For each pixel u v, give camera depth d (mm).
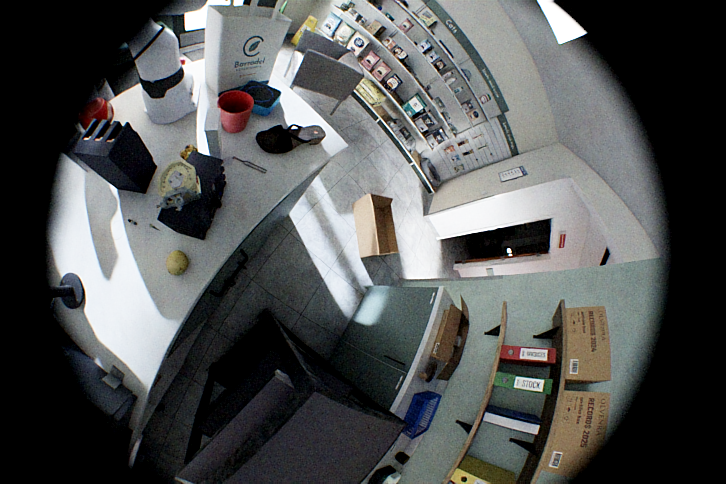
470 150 2116
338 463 258
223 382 658
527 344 649
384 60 1532
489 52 800
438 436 618
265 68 302
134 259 161
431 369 847
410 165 2676
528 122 1228
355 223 1723
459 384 818
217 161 234
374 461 332
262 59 257
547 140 1197
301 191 806
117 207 124
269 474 148
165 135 191
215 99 270
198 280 268
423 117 1914
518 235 4328
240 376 447
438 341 870
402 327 1035
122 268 136
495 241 5035
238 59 202
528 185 1315
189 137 241
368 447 332
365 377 923
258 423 244
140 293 164
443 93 1640
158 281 201
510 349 575
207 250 290
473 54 921
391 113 2319
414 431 565
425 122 1958
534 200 1354
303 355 622
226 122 272
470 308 1170
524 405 420
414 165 2646
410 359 826
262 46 209
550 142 1180
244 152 352
